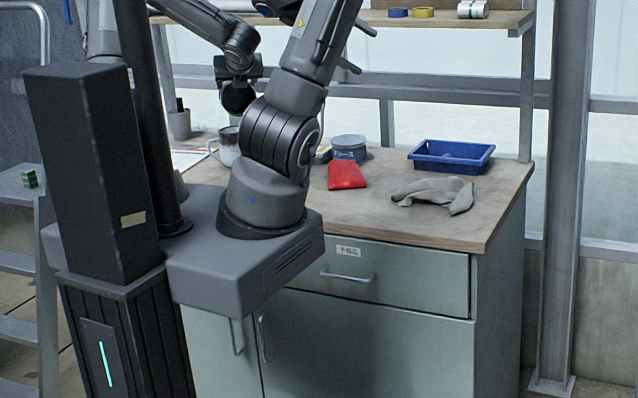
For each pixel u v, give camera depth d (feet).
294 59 3.703
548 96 6.801
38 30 8.190
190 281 3.732
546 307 7.455
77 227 3.632
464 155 6.249
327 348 5.680
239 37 4.874
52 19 8.030
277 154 3.721
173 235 4.040
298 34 3.699
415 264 5.034
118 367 3.824
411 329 5.265
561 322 7.449
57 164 3.521
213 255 3.801
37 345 6.718
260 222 3.924
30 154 9.258
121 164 3.494
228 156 6.273
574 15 6.251
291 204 3.926
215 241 3.961
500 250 5.547
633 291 7.177
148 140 3.870
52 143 3.480
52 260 4.292
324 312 5.549
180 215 4.129
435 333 5.190
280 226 3.975
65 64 3.489
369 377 5.614
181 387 4.063
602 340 7.524
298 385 5.974
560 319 7.441
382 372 5.539
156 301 3.783
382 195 5.608
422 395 5.462
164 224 4.055
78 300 3.786
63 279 3.771
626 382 7.594
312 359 5.793
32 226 10.713
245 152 3.844
